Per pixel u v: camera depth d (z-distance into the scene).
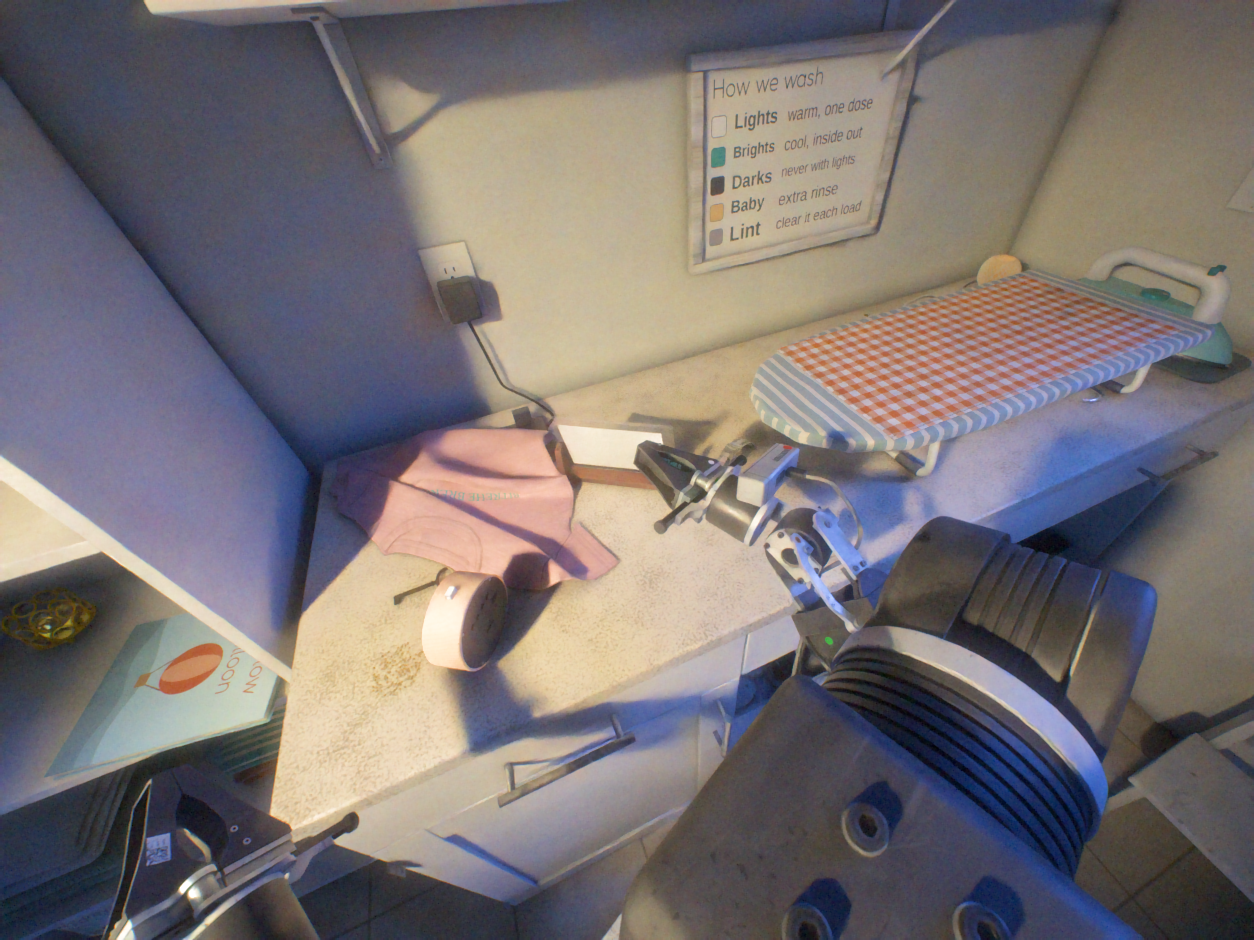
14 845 0.681
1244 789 0.908
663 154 0.737
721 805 0.139
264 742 0.821
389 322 0.731
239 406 0.667
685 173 0.767
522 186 0.689
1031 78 0.910
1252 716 0.928
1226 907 0.966
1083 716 0.176
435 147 0.623
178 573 0.464
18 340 0.383
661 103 0.693
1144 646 0.176
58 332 0.421
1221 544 0.990
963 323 0.783
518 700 0.494
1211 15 0.791
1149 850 1.037
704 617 0.548
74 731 0.587
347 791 0.443
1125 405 0.773
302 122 0.561
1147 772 0.938
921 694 0.178
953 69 0.837
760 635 0.591
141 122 0.513
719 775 0.146
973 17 0.795
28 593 0.749
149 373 0.515
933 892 0.122
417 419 0.846
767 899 0.123
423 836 0.564
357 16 0.521
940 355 0.717
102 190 0.532
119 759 0.570
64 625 0.681
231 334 0.661
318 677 0.527
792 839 0.132
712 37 0.668
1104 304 0.797
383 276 0.690
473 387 0.851
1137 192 0.942
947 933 0.116
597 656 0.523
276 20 0.478
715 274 0.902
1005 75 0.884
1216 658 1.059
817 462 0.725
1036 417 0.766
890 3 0.727
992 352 0.712
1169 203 0.905
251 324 0.663
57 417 0.394
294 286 0.656
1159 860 1.024
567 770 0.520
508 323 0.804
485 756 0.498
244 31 0.502
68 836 0.692
